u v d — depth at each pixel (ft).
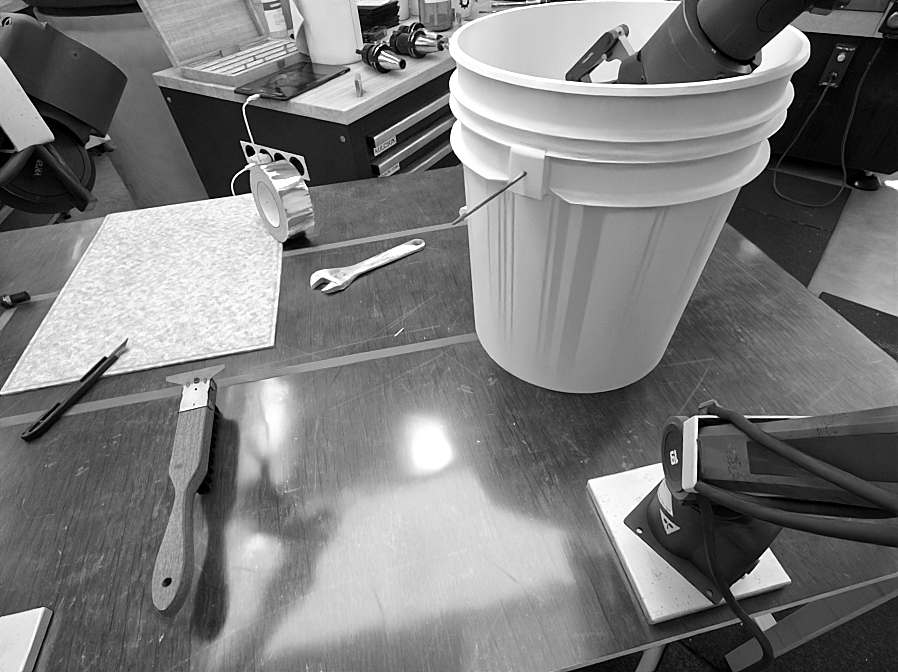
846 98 7.222
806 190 7.762
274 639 1.322
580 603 1.351
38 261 2.773
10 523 1.607
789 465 0.806
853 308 5.721
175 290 2.482
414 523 1.541
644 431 1.748
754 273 2.375
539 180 1.243
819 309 2.167
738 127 1.132
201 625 1.356
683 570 1.345
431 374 1.998
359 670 1.261
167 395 1.983
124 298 2.454
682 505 1.209
